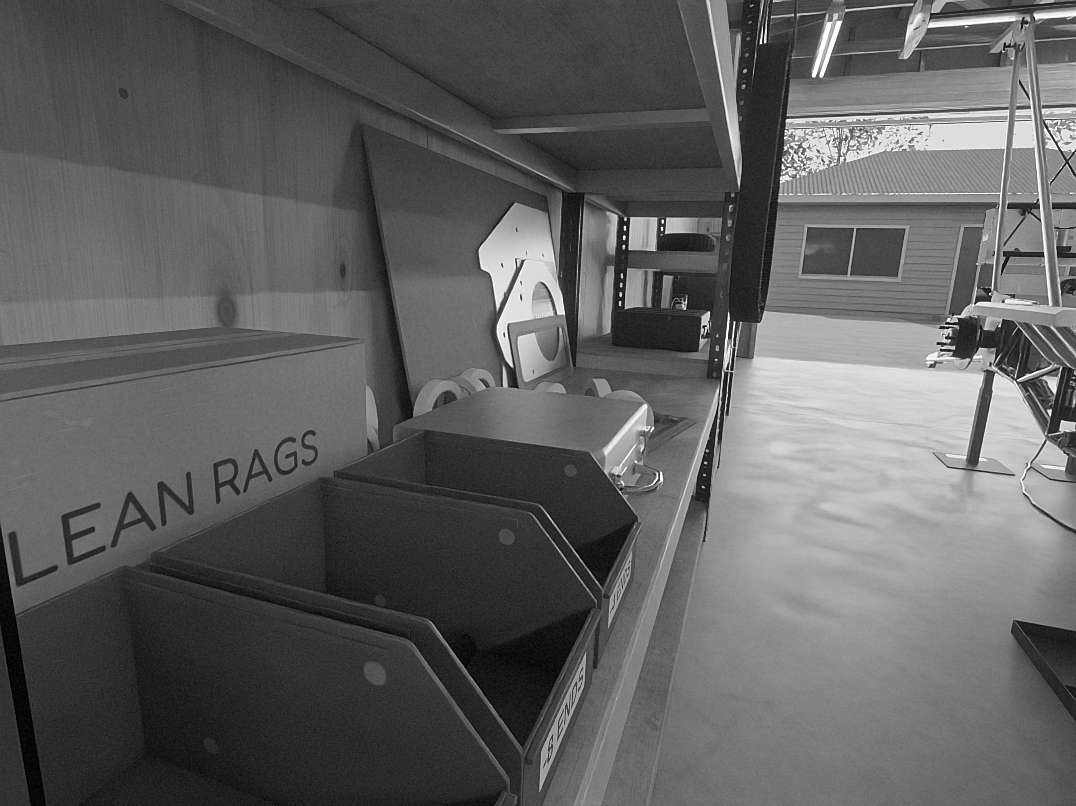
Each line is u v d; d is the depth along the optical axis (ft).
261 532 1.410
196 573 1.119
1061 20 16.412
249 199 2.479
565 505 1.972
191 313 2.277
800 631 4.584
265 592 1.066
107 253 1.960
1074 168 46.528
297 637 0.982
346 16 2.453
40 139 1.746
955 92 16.472
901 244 48.111
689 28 1.939
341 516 1.597
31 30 1.697
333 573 1.644
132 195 2.017
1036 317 4.820
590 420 2.530
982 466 8.952
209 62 2.238
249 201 2.480
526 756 0.963
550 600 1.435
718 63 2.253
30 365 1.301
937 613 4.911
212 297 2.359
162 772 1.136
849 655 4.311
